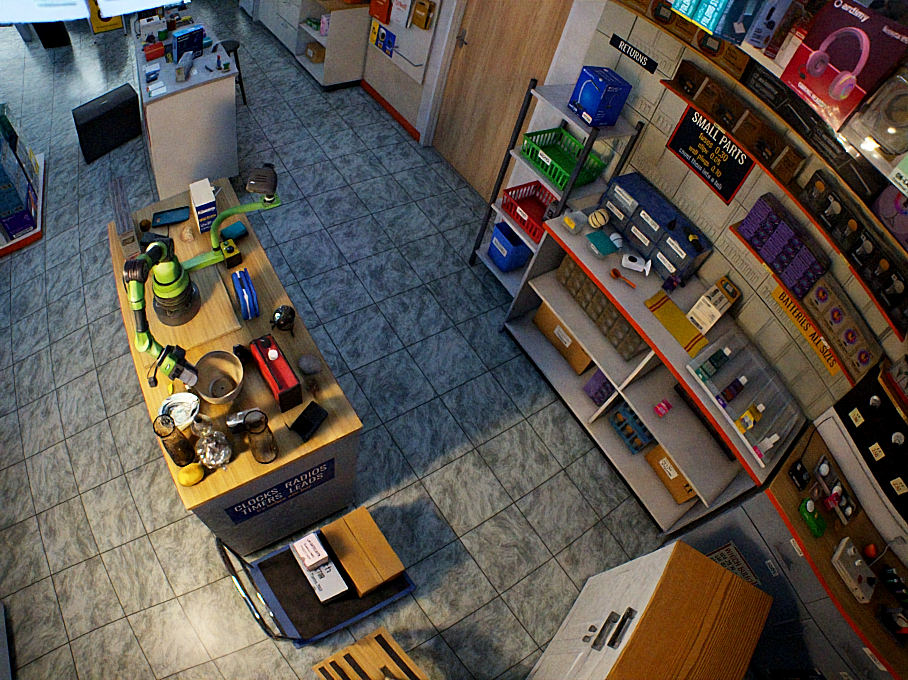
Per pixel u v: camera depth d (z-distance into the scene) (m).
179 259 1.713
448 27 3.048
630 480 2.506
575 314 2.583
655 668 1.336
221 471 1.337
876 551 1.535
